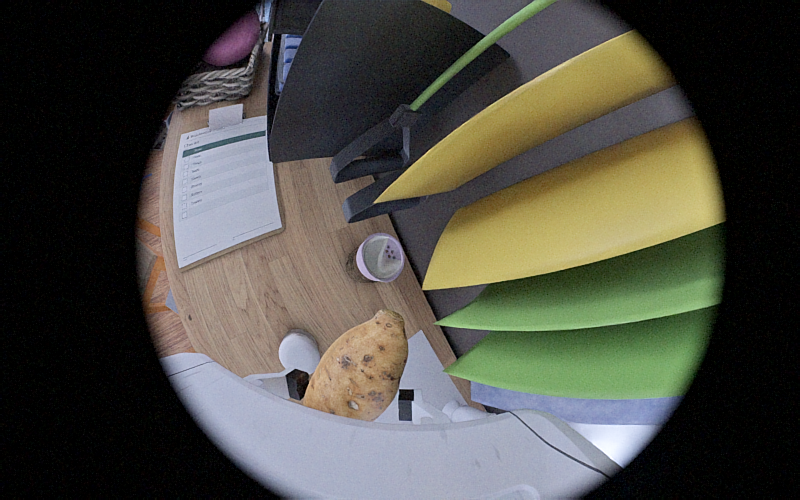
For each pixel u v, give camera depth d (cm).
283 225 23.6
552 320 7.7
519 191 13.0
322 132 16.0
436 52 10.7
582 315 6.6
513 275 9.0
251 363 14.5
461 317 13.3
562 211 8.1
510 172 19.7
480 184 23.3
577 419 7.0
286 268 23.0
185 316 8.7
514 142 10.2
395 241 25.6
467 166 12.9
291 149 15.3
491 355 12.8
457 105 20.3
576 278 11.3
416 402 7.4
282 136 12.5
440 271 14.2
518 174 19.1
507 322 9.7
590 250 6.0
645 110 5.8
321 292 26.1
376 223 35.6
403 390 8.7
